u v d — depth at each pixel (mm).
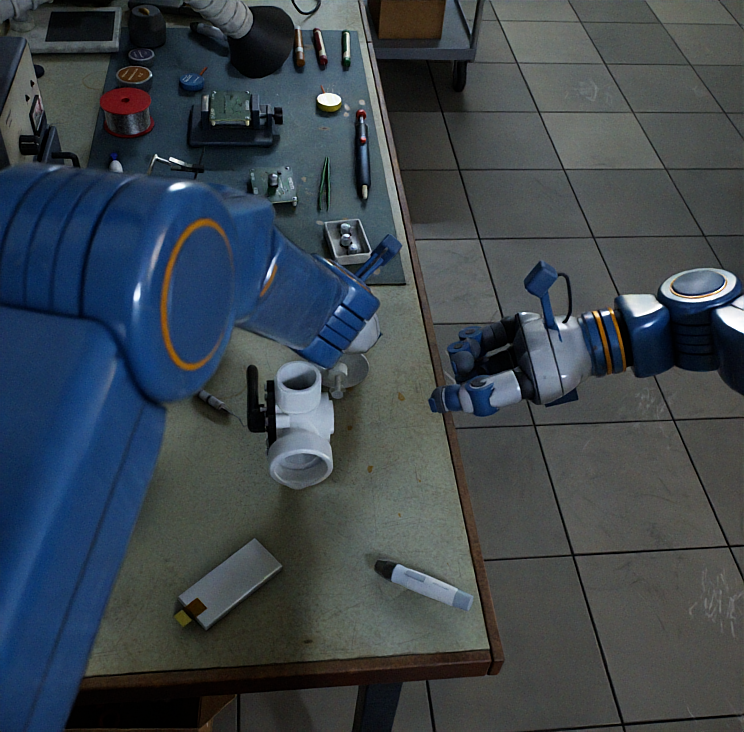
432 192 2549
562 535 1760
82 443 307
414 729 1474
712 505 1836
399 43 2858
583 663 1574
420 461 901
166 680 726
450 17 3015
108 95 1270
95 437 313
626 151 2771
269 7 1161
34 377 313
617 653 1592
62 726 321
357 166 1241
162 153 1251
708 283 712
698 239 2474
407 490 875
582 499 1825
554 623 1625
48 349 317
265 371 974
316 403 770
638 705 1527
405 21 2839
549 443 1923
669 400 2037
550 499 1820
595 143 2792
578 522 1784
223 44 1486
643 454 1919
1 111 862
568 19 3406
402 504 863
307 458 791
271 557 803
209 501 851
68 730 1254
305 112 1352
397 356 1003
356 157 1276
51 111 1311
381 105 1385
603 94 3014
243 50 1145
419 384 975
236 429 914
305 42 1510
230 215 379
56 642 308
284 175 1213
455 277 2292
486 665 761
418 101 2902
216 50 1470
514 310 2217
